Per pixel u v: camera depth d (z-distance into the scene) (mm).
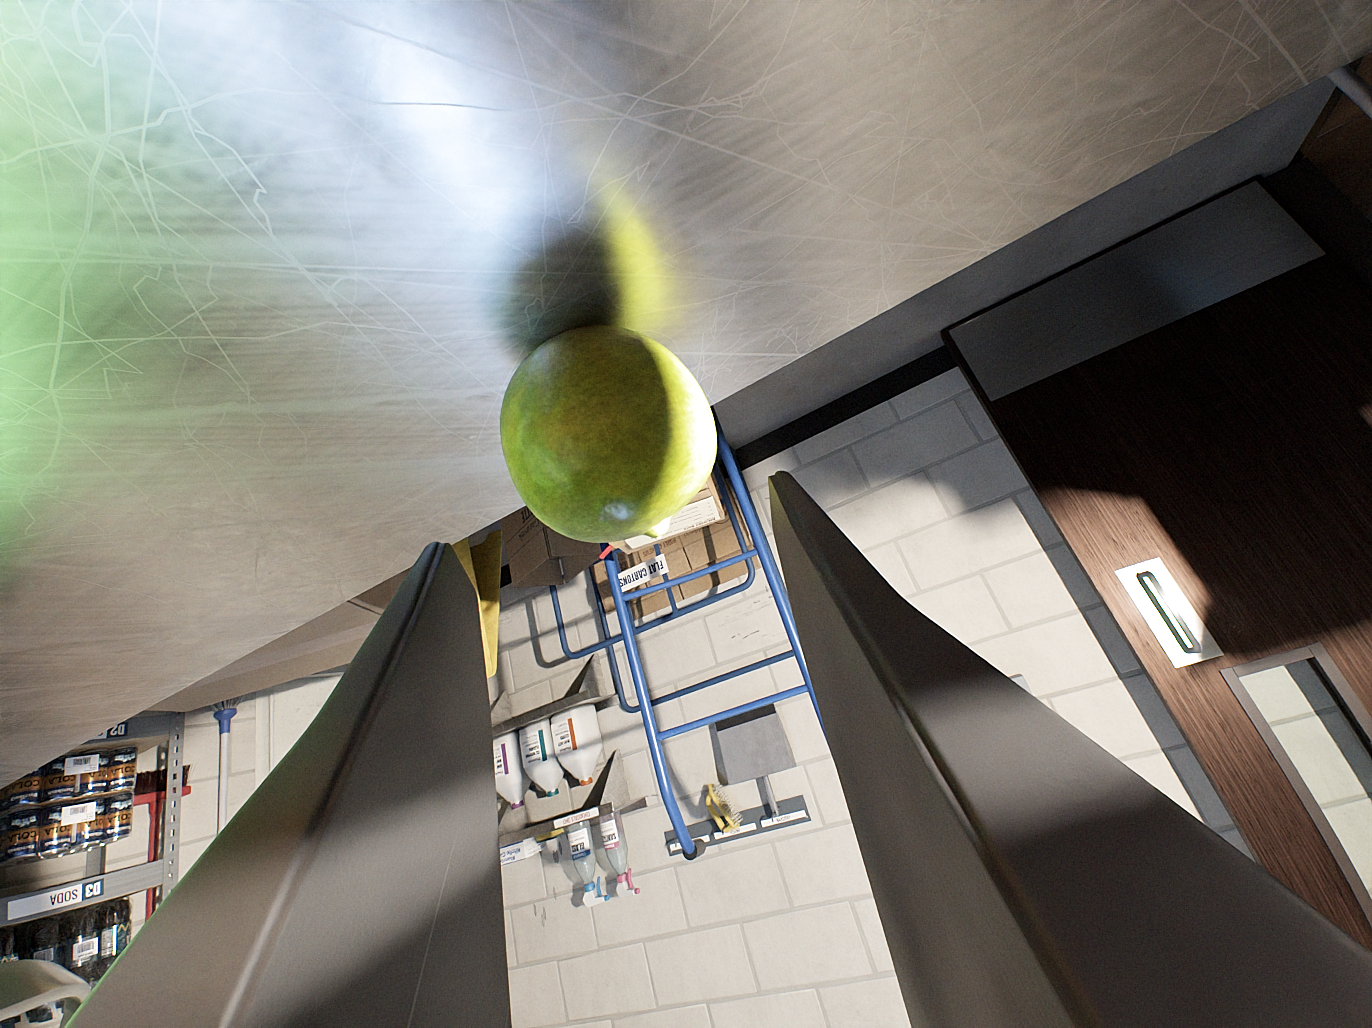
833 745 78
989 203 116
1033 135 104
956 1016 53
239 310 88
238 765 2236
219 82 62
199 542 143
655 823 2133
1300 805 1335
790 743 1982
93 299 80
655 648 2295
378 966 52
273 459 122
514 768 2254
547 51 69
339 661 1575
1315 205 1640
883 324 1810
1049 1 82
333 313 93
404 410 120
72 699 212
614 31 69
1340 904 1267
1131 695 1612
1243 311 1611
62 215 69
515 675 2576
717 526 2199
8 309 77
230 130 67
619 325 116
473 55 67
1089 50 91
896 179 103
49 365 87
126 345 88
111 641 178
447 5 62
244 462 120
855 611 57
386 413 119
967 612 1832
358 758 54
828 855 1854
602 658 2396
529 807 2387
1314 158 1692
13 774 277
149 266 78
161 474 116
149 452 110
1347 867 1275
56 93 59
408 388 114
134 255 76
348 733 55
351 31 62
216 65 61
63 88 58
